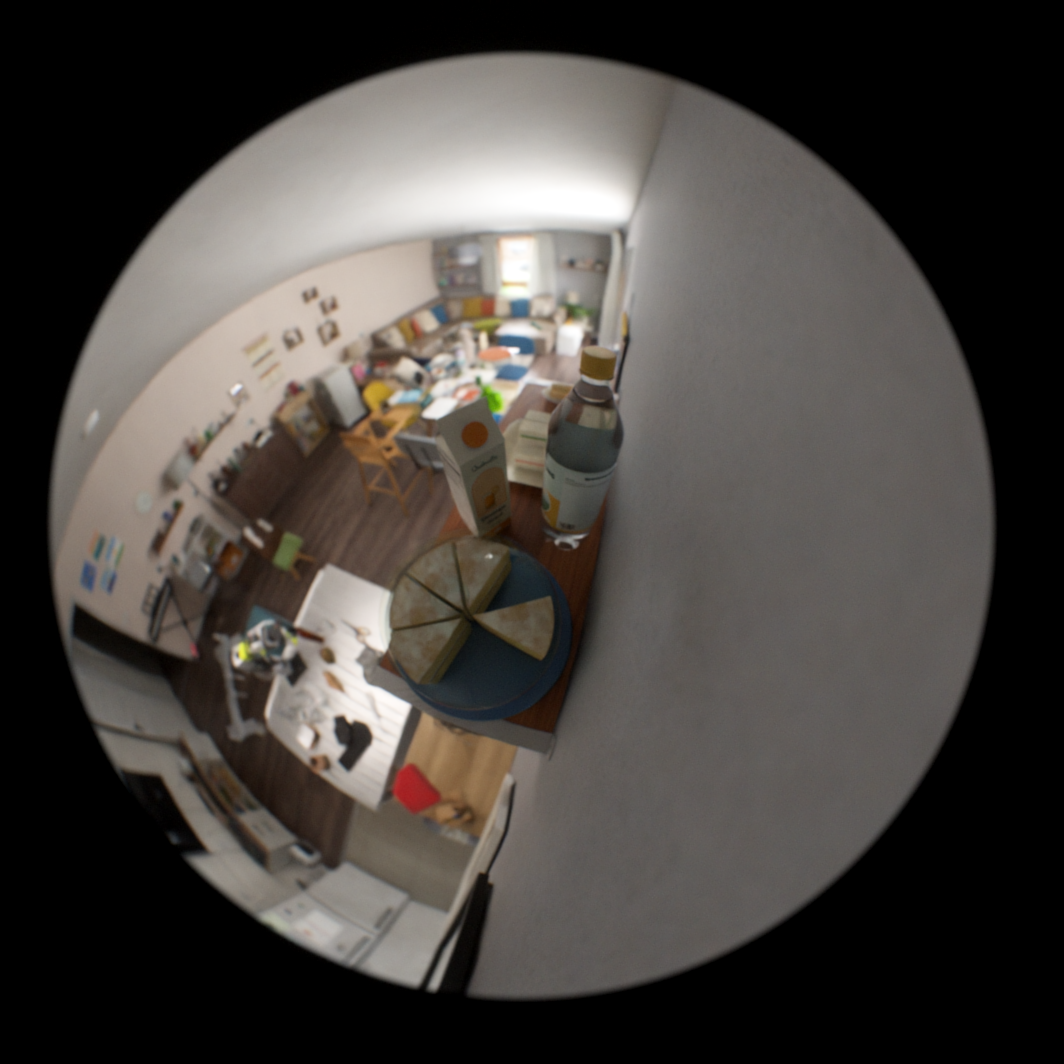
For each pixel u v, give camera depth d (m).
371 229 0.965
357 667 1.033
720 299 0.093
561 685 0.340
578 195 0.700
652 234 0.302
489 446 0.312
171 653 1.145
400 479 2.722
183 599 1.410
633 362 0.493
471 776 0.808
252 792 0.783
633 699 0.126
